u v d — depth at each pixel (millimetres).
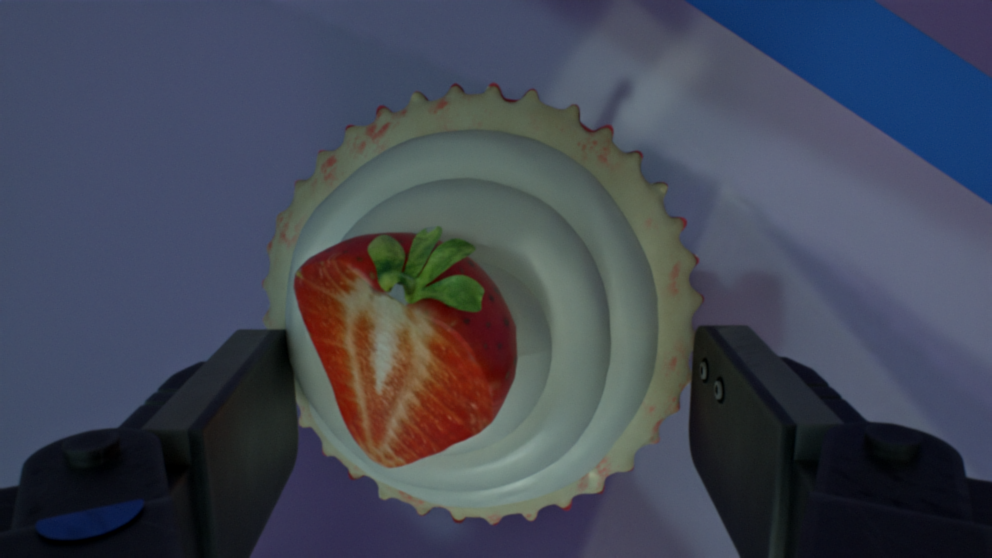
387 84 161
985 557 51
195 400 91
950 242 151
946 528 54
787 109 152
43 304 177
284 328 127
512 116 120
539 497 125
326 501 173
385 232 104
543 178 110
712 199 156
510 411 102
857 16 148
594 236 111
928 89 148
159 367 175
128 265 173
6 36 171
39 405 180
